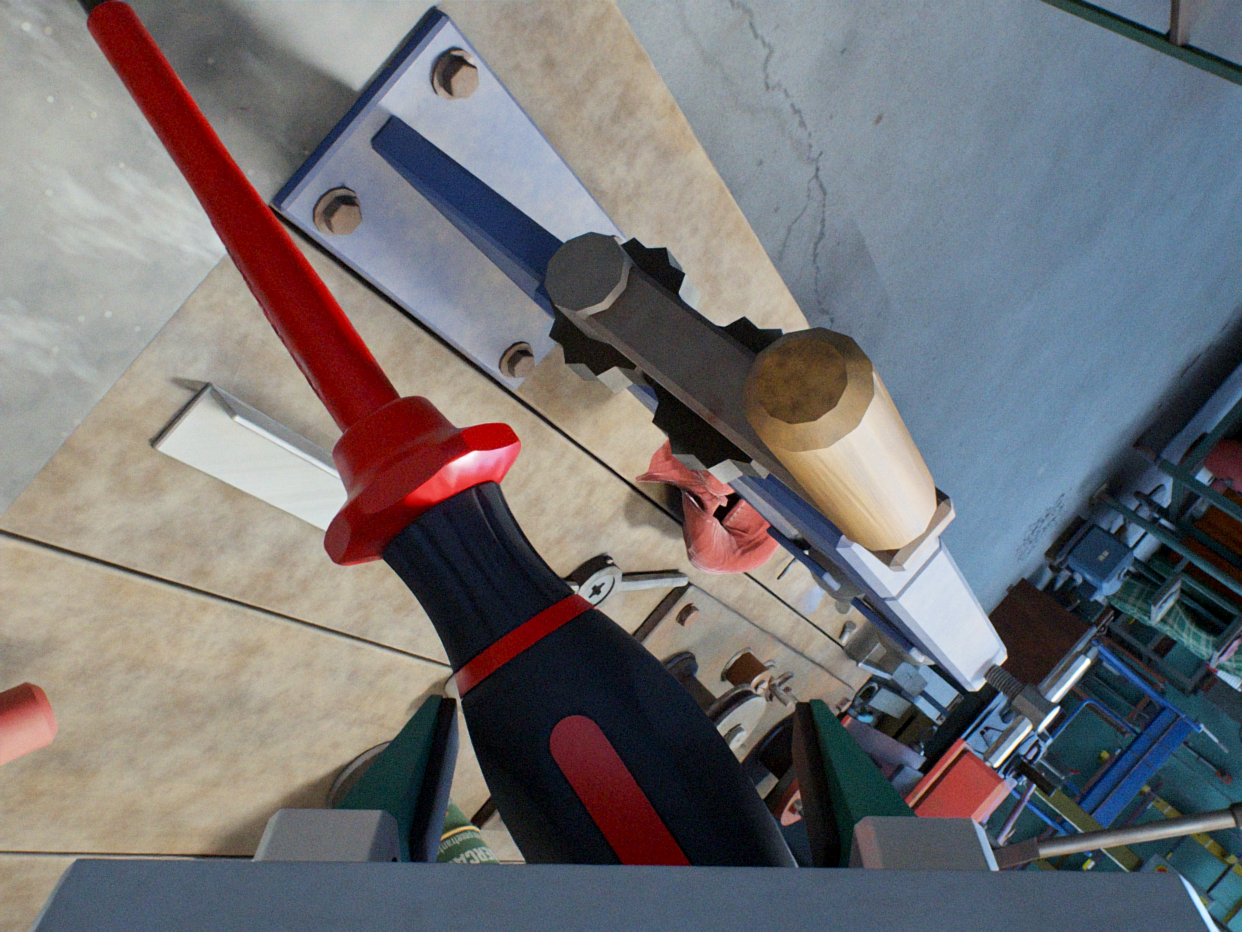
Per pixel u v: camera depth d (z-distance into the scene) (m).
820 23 2.020
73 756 0.544
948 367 3.398
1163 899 0.102
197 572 0.527
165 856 0.648
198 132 0.172
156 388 0.450
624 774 0.143
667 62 1.818
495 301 0.539
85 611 0.495
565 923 0.099
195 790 0.626
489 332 0.549
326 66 0.413
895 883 0.104
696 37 1.829
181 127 0.172
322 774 0.705
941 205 2.746
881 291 2.805
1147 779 6.313
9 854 0.558
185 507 0.498
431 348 0.543
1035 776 2.663
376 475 0.152
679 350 0.305
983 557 4.998
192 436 0.472
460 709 0.731
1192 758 8.037
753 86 1.999
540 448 0.654
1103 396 4.745
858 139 2.327
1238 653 5.724
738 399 0.293
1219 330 5.424
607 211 0.570
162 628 0.533
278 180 0.428
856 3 2.055
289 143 0.421
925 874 0.105
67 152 0.368
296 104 0.414
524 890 0.103
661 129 0.560
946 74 2.406
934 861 0.119
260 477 0.512
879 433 0.207
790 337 0.205
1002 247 3.138
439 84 0.440
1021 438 4.322
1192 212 4.077
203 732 0.601
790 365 0.201
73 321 0.405
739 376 0.295
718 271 0.668
